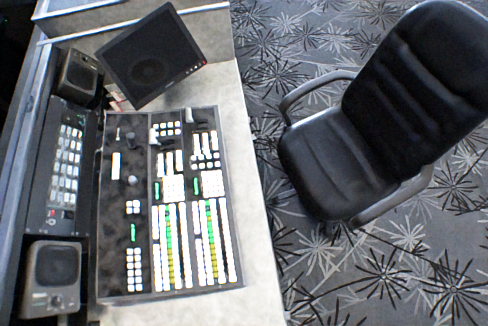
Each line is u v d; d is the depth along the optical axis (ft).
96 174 3.059
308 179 3.788
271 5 7.758
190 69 2.842
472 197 5.116
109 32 2.837
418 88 2.790
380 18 7.327
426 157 2.988
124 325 2.410
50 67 2.704
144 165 2.707
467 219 4.951
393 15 7.363
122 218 2.424
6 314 1.769
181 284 2.289
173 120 2.960
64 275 2.040
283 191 5.425
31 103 2.422
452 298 4.427
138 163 2.696
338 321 4.438
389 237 4.935
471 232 4.848
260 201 2.819
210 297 2.481
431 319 4.325
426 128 2.869
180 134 2.893
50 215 2.256
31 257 1.941
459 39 2.228
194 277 2.315
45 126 2.463
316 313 4.517
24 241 2.236
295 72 6.611
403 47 2.807
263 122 6.078
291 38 7.115
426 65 2.606
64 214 2.360
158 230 2.465
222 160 2.804
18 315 1.886
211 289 2.295
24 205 2.101
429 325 4.291
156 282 2.261
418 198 5.188
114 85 3.592
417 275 4.628
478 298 4.395
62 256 2.115
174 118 2.971
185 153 2.804
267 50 6.970
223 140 2.899
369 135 3.728
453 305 4.382
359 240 4.957
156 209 2.524
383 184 3.632
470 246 4.749
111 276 2.189
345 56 6.761
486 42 2.083
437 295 4.467
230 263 2.394
